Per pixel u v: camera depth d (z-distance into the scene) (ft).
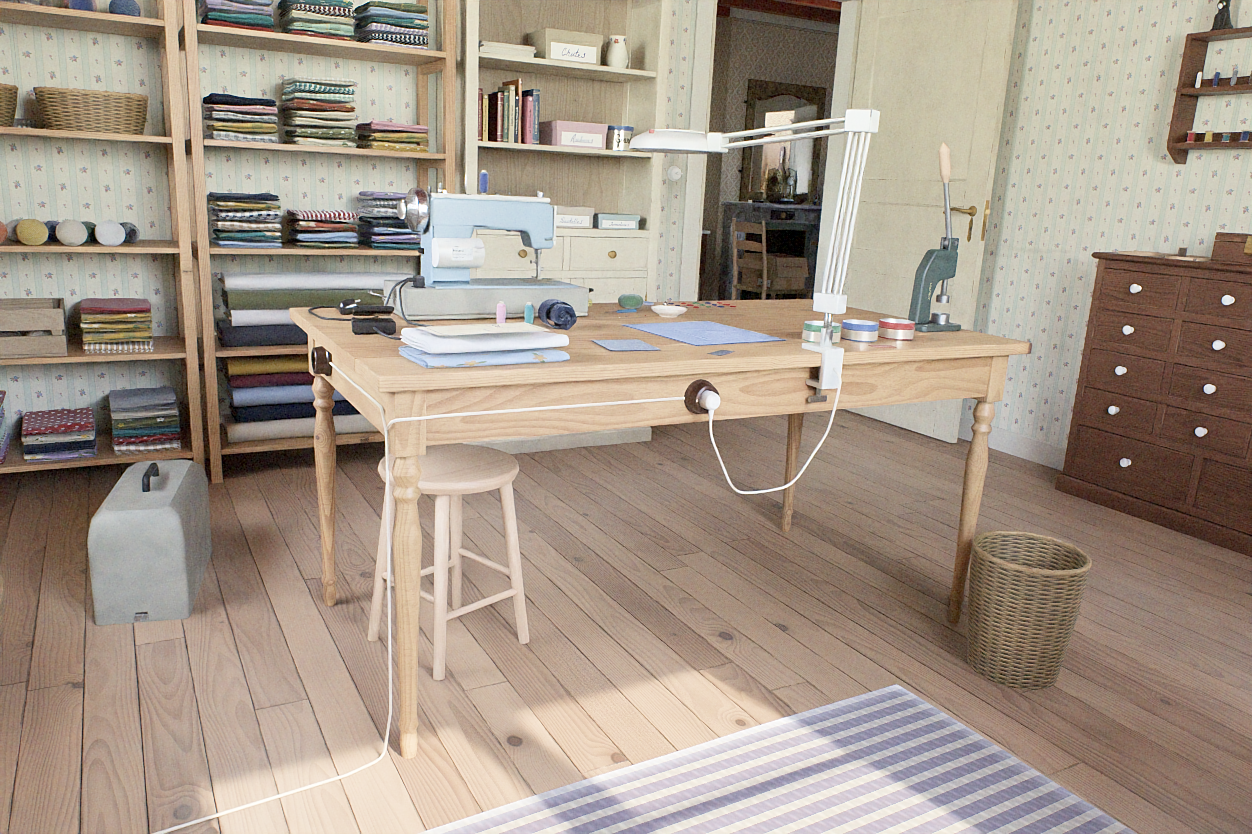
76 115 9.479
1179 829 5.599
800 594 8.624
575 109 13.079
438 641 6.793
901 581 9.034
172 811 5.320
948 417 14.200
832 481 12.090
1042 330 13.266
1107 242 12.308
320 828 5.242
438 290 7.053
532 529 9.904
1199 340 10.488
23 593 7.879
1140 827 5.599
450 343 5.346
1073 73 12.555
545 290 7.466
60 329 9.812
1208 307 10.376
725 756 6.059
